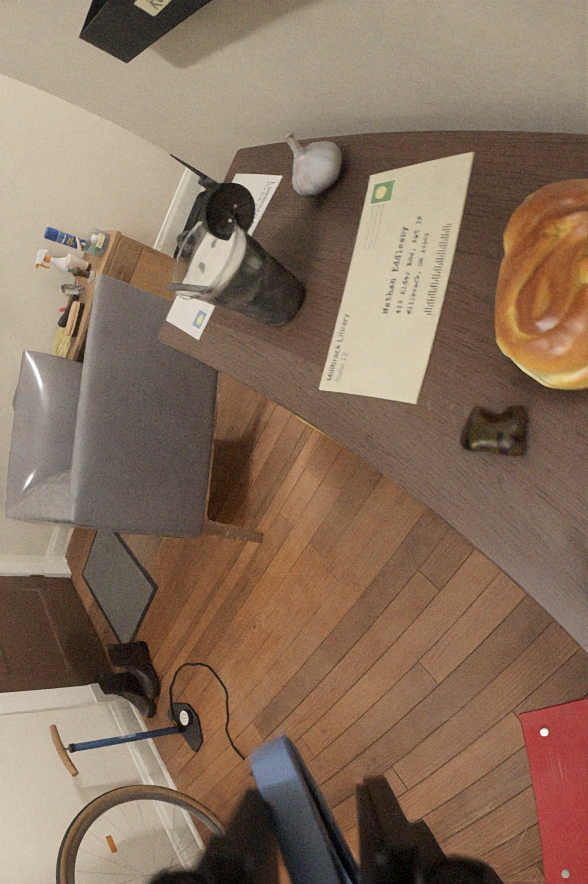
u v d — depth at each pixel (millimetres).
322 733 1224
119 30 212
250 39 213
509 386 212
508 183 168
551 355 161
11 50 313
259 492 1426
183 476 1172
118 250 1377
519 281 165
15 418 1512
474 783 813
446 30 124
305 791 87
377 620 1065
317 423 364
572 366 155
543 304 155
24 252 1520
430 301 247
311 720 1261
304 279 350
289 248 357
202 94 333
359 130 285
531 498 212
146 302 984
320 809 99
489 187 180
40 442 1478
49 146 1198
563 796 619
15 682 2047
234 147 448
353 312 309
